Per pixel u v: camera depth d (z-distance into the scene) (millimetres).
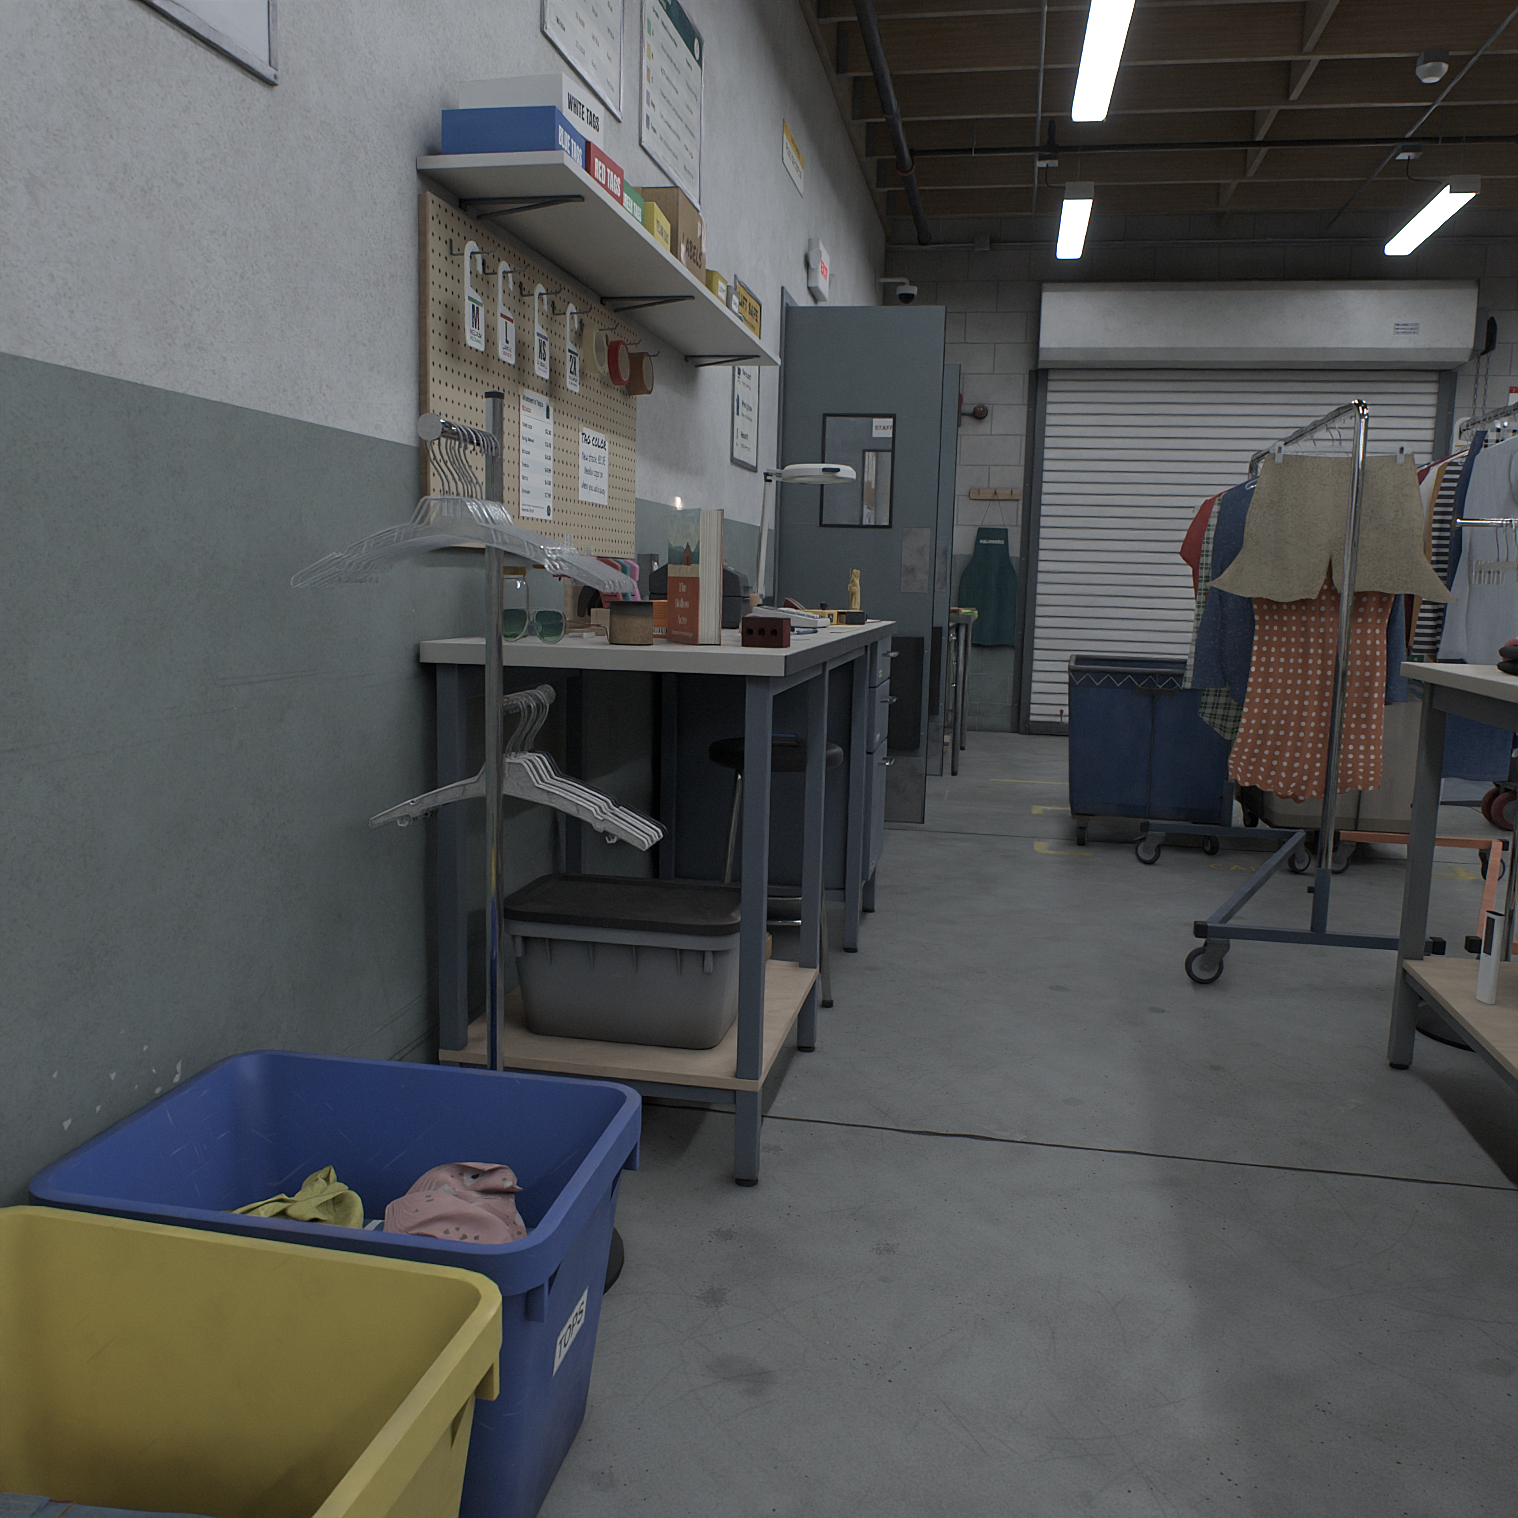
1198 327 8168
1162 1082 2739
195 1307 1211
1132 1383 1692
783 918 3992
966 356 8900
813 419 5363
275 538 1756
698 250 2981
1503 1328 1835
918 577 5382
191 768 1600
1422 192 7839
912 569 5381
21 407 1292
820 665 2718
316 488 1853
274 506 1750
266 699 1756
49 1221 1240
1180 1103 2629
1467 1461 1547
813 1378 1688
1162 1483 1501
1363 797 4928
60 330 1341
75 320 1361
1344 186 7916
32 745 1333
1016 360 8842
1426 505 4049
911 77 6583
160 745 1539
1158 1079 2755
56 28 1307
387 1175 1656
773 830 3676
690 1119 2492
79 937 1417
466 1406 1076
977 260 8804
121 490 1447
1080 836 5200
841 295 6940
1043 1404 1644
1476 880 4777
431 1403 988
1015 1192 2225
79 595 1390
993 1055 2874
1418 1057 2921
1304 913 4219
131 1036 1512
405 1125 1649
